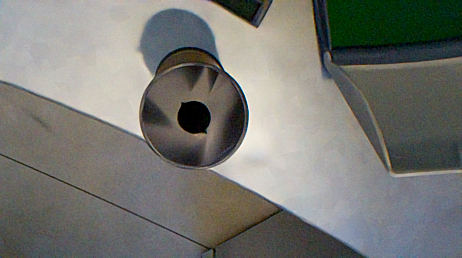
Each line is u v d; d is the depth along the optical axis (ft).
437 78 0.450
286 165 0.698
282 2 0.556
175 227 4.054
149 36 0.669
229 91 0.429
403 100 0.450
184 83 0.442
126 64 0.708
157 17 0.647
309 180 0.694
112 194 4.098
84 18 0.687
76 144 3.952
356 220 0.691
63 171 4.142
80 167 4.062
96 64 0.725
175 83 0.446
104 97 0.753
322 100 0.614
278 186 0.723
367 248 0.707
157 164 3.792
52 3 0.689
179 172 3.759
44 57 0.748
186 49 0.656
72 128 3.882
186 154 0.484
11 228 4.709
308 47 0.578
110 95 0.747
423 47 0.458
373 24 0.484
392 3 0.458
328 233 0.729
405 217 0.643
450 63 0.458
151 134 0.486
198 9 0.616
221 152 0.468
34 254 4.792
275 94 0.643
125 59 0.704
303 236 3.002
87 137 3.881
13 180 4.380
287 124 0.661
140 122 0.482
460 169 0.336
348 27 0.503
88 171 4.056
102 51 0.709
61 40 0.721
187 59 0.497
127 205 4.106
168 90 0.453
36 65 0.761
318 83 0.602
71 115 3.819
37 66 0.761
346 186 0.669
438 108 0.415
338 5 0.493
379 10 0.470
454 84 0.431
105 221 4.277
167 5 0.630
